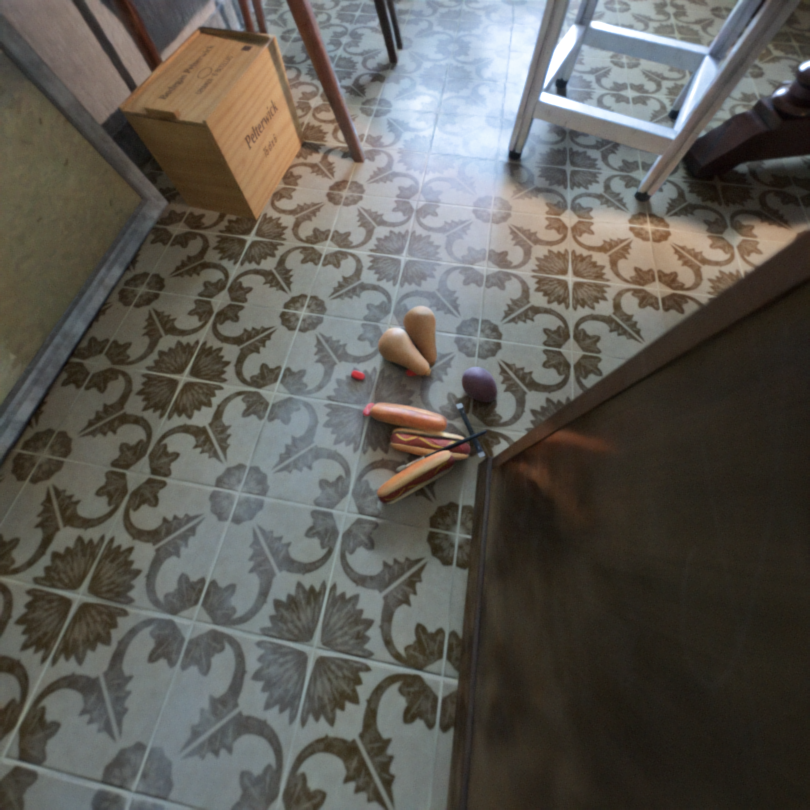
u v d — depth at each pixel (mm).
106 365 654
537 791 213
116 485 564
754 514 106
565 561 224
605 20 1161
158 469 574
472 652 406
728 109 954
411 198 826
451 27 1154
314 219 802
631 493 168
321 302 707
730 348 124
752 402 113
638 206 807
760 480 106
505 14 1186
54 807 413
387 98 994
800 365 100
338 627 482
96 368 651
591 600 187
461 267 739
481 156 886
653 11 1182
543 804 203
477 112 962
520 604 293
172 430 601
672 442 146
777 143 780
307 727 440
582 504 214
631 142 727
